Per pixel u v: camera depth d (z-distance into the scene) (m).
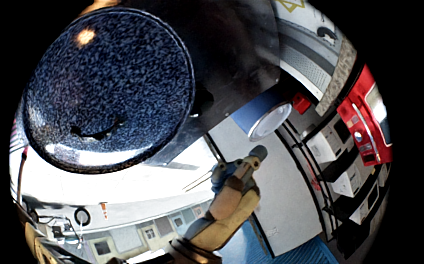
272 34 0.143
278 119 0.745
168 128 0.180
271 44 0.180
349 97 0.096
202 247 0.088
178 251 0.086
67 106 0.051
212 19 0.107
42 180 0.528
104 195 2.035
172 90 0.121
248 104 0.659
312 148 0.853
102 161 0.151
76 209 1.684
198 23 0.113
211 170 4.083
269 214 1.129
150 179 2.499
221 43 0.171
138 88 0.093
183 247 0.085
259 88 0.363
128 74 0.074
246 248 1.648
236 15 0.097
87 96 0.062
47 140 0.050
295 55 0.183
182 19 0.096
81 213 1.780
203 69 0.228
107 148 0.132
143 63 0.074
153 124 0.150
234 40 0.167
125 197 2.719
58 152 0.076
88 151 0.113
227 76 0.272
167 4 0.054
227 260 1.469
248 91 0.361
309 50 0.120
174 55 0.083
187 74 0.113
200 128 0.451
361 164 0.292
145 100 0.110
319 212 0.785
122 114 0.105
